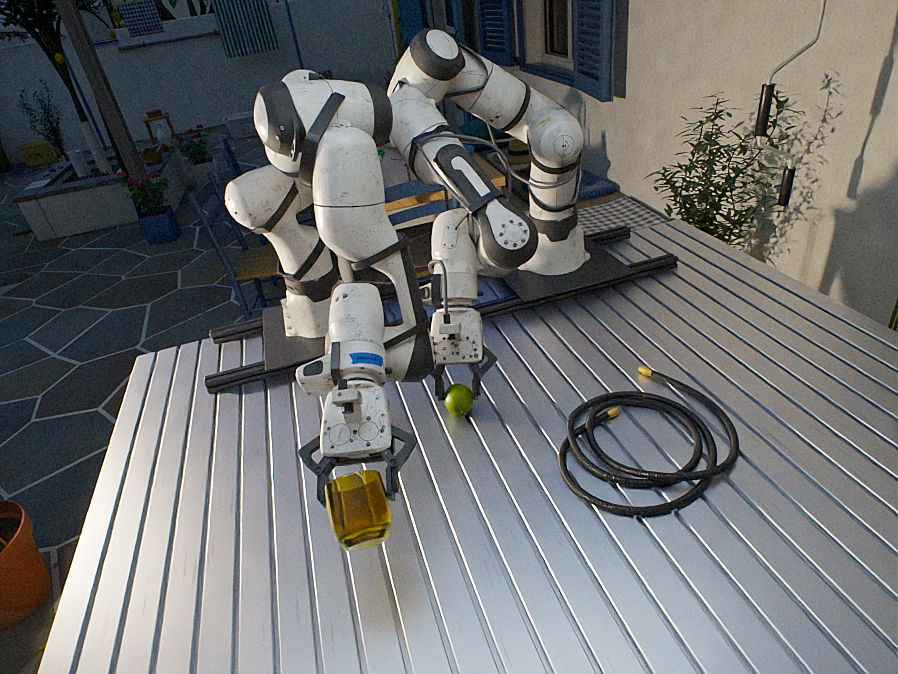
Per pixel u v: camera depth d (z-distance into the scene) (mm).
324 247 1256
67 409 2841
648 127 2680
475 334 1063
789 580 737
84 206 5058
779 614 703
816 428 946
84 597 859
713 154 2012
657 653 684
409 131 1074
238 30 7927
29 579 1835
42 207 4981
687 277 1408
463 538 857
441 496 931
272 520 951
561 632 720
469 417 1093
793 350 1123
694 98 2318
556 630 723
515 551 827
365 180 843
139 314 3632
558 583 776
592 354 1197
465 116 5202
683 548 795
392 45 8624
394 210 2594
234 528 932
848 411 969
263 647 756
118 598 849
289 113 839
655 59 2503
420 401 1142
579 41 2991
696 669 675
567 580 778
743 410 1003
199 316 3496
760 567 757
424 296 1077
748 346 1150
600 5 2594
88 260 4577
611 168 3111
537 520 866
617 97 2877
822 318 1196
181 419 1197
